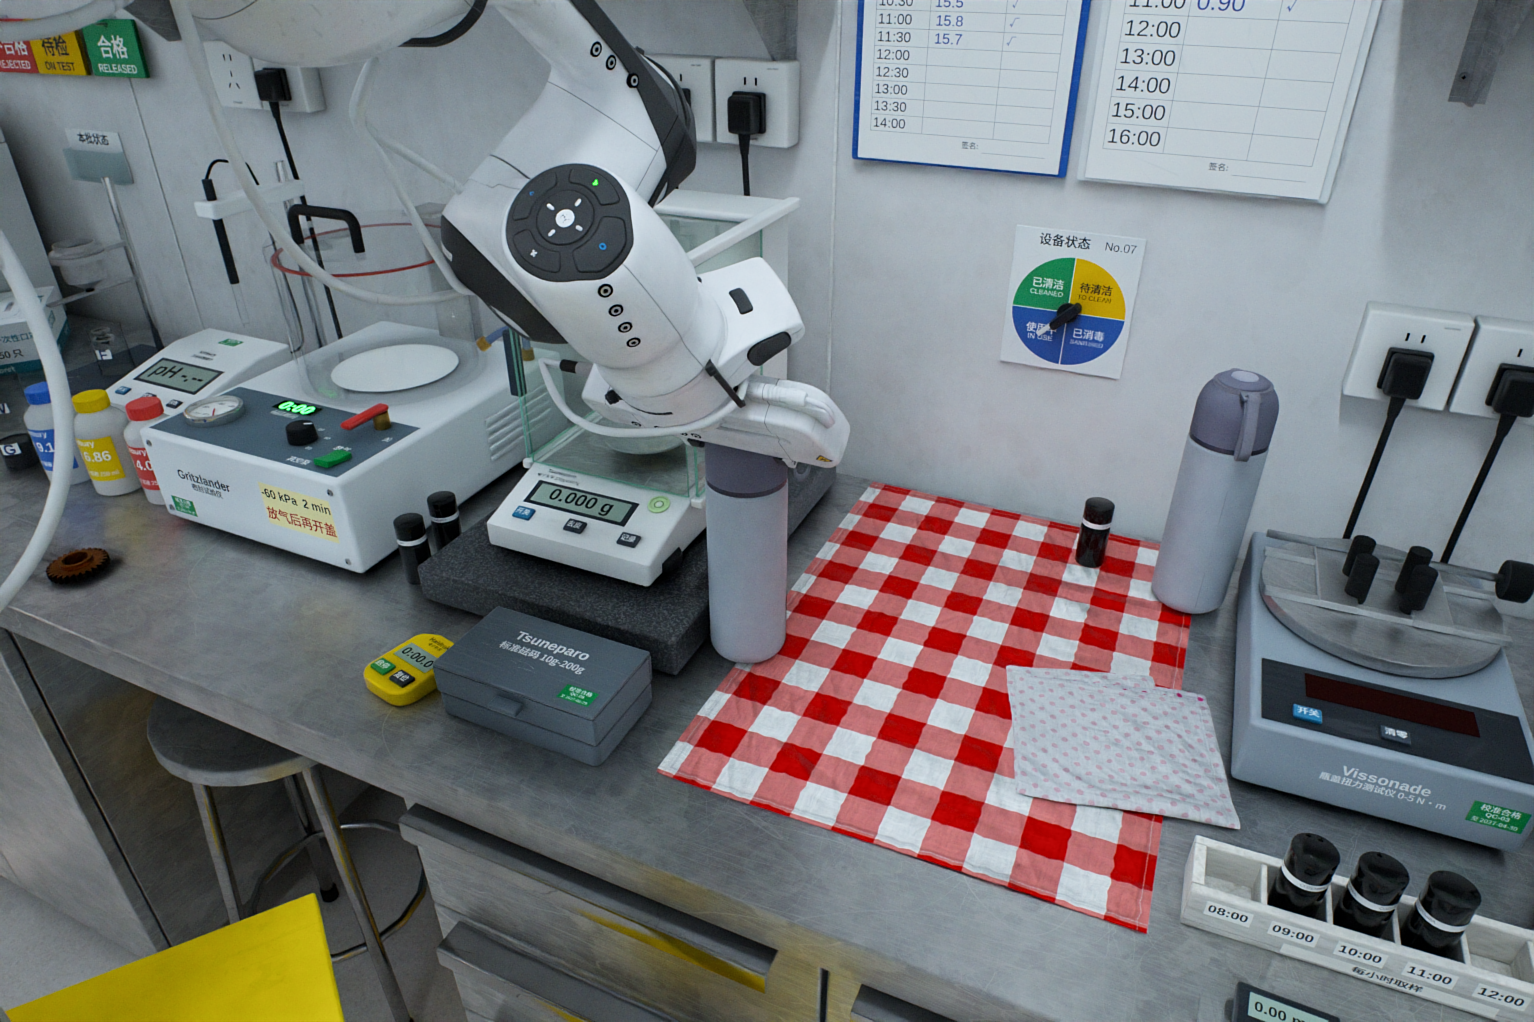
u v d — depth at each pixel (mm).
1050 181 984
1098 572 1022
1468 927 622
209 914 1470
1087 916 667
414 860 1753
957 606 972
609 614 892
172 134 1478
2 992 1522
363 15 405
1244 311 964
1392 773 703
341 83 1297
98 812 1267
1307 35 824
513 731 813
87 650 947
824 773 781
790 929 672
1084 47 913
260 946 624
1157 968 633
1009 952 644
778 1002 759
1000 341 1086
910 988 648
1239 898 638
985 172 1006
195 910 1444
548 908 840
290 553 1064
